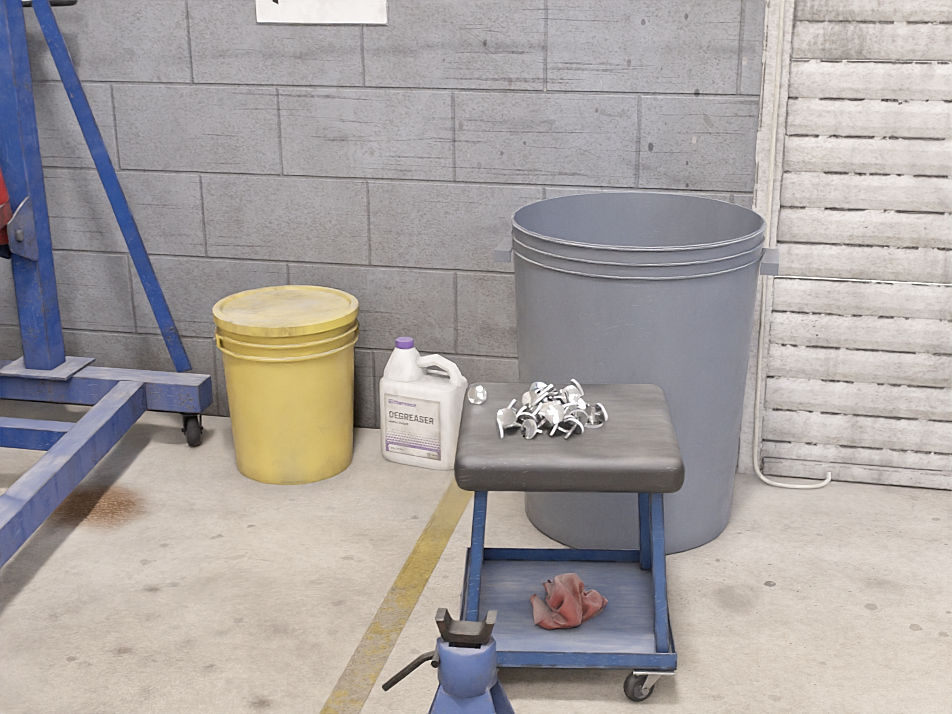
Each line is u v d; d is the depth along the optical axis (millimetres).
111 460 2872
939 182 2516
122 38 2854
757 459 2764
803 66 2499
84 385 2897
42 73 2924
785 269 2637
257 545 2474
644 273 2203
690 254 2199
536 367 2390
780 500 2652
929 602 2252
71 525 2561
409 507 2631
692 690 1998
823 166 2553
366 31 2729
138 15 2828
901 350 2634
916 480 2695
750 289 2334
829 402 2699
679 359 2270
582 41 2638
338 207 2875
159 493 2703
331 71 2774
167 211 2970
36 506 2305
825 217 2584
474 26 2676
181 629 2180
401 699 1980
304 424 2693
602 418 1954
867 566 2379
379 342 2963
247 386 2672
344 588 2312
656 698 1978
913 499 2653
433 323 2918
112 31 2853
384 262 2895
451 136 2764
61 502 2418
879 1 2436
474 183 2788
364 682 2023
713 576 2346
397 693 1995
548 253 2269
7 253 2818
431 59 2718
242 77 2823
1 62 2682
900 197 2538
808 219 2591
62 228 3045
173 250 3000
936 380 2635
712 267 2226
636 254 2191
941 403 2647
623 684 2015
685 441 2341
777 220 2586
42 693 2001
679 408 2309
